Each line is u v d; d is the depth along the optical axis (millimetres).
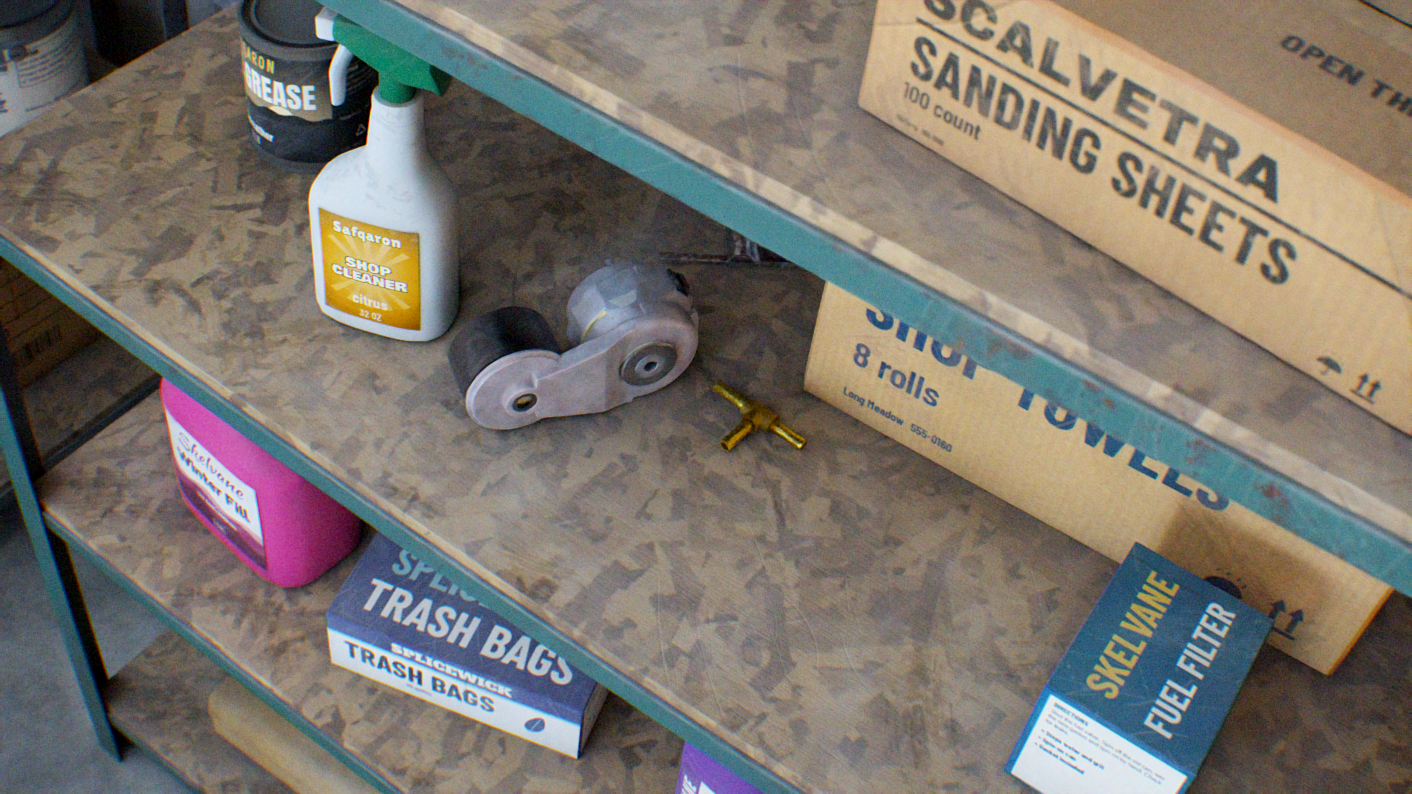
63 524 1423
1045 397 631
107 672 1827
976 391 1037
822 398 1129
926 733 937
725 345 1161
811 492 1067
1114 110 612
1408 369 580
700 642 964
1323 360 604
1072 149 635
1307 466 580
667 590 990
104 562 1400
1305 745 964
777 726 927
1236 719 973
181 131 1253
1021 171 658
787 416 1117
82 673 1631
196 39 1346
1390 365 585
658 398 1112
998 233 654
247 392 1060
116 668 1833
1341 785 944
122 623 1881
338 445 1038
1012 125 649
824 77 720
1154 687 867
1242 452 594
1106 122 617
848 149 682
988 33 635
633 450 1073
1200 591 923
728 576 1005
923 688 961
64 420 1957
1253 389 605
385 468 1030
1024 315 620
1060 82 622
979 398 1039
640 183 1285
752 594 997
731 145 673
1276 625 1005
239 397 1056
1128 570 928
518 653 1296
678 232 1247
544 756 1311
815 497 1065
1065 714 862
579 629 959
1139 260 640
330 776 1563
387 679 1331
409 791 1270
